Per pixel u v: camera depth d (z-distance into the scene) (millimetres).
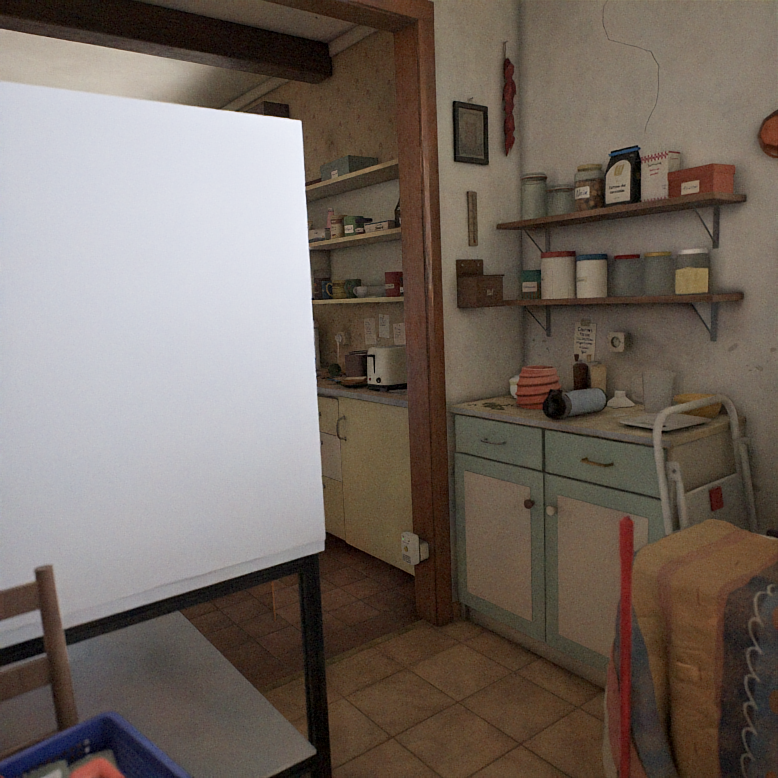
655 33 2163
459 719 2024
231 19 3230
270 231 1374
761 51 1921
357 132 3498
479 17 2466
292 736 1622
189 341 1293
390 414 2795
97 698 1815
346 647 2468
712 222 2089
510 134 2561
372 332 3594
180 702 1781
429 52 2322
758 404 2042
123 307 1214
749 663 1168
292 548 1476
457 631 2549
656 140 2203
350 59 3473
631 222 2309
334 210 3732
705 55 2046
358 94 3453
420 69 2309
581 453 2059
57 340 1154
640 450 1894
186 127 1255
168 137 1237
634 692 1304
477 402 2550
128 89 4206
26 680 1029
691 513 1788
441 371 2479
